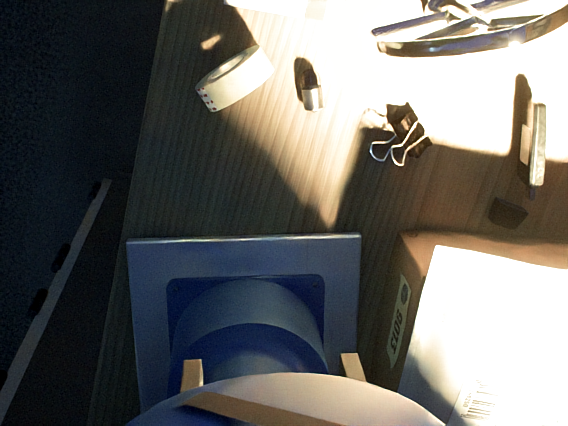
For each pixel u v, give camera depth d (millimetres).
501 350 519
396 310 562
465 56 543
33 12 1363
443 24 495
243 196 571
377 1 524
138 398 634
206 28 522
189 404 122
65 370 771
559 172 584
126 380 626
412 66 543
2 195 1491
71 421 700
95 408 634
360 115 554
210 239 574
